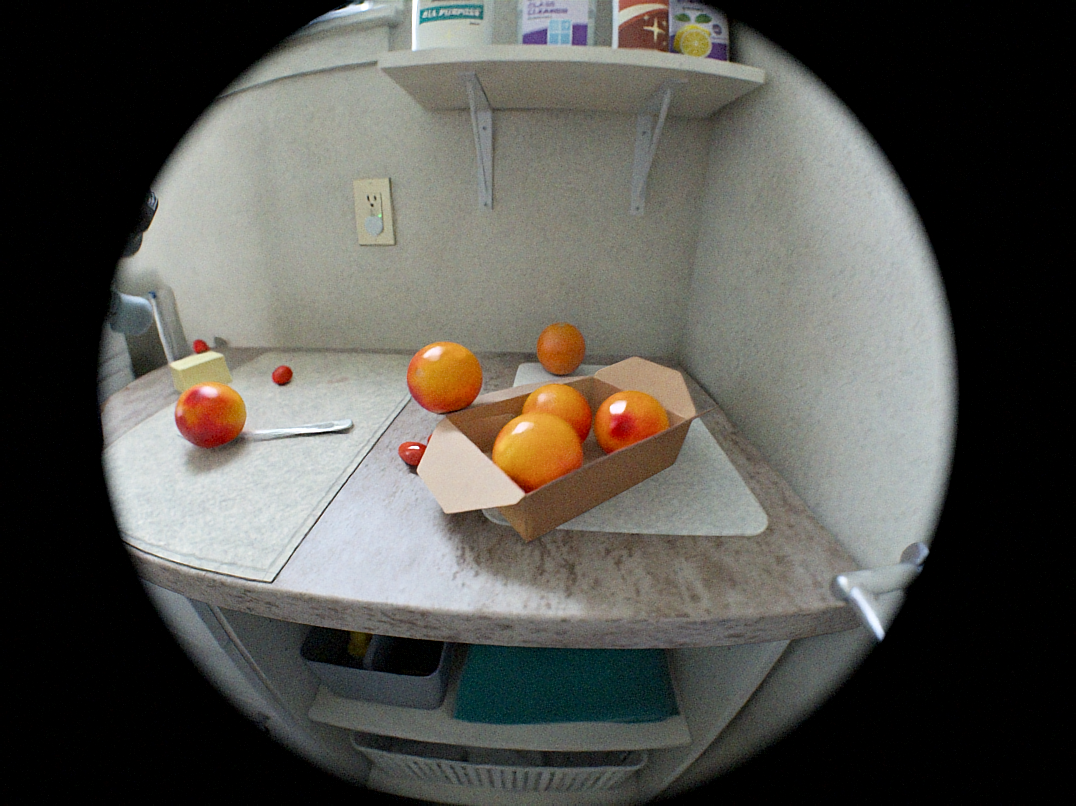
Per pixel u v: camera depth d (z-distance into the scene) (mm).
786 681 336
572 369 598
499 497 266
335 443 414
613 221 632
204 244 663
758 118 423
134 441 394
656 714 480
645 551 285
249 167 604
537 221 637
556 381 480
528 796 626
